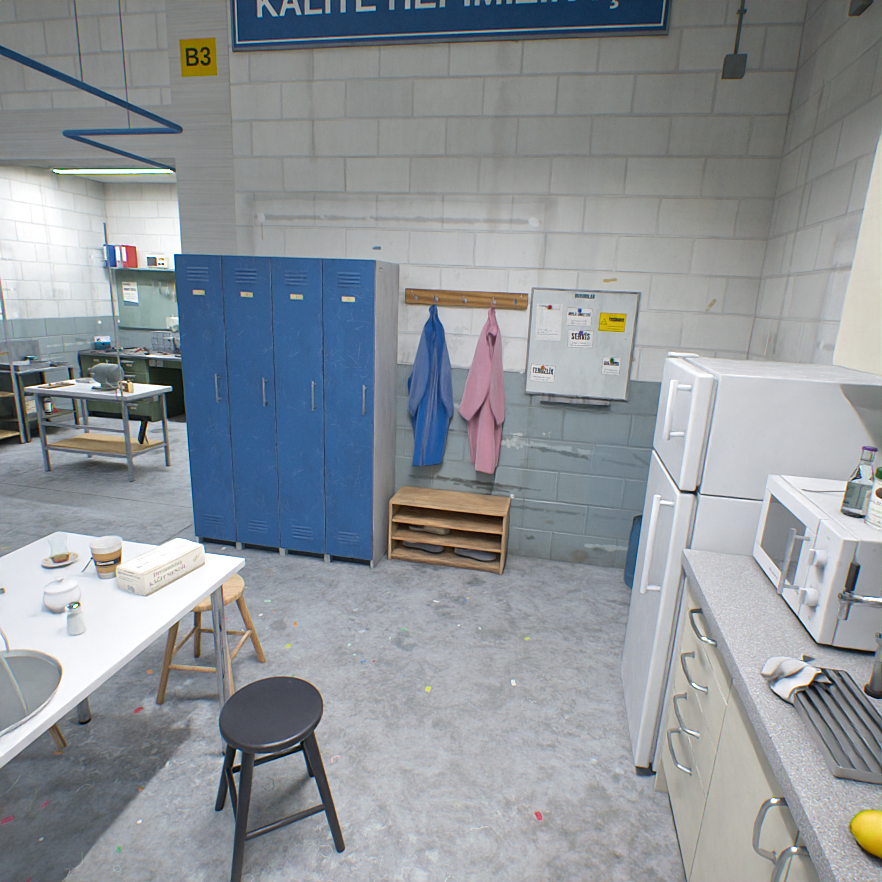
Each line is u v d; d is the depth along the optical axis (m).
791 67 2.753
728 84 2.822
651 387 3.257
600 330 3.224
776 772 0.939
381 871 1.625
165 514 4.078
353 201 3.338
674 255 3.064
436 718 2.231
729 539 1.723
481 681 2.459
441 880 1.607
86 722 2.115
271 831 1.730
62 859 1.610
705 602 1.434
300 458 3.315
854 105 2.132
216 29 3.250
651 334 3.186
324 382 3.167
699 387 1.633
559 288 3.209
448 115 3.119
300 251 3.477
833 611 1.211
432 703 2.313
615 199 3.055
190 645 2.611
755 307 3.047
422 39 3.031
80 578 1.704
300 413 3.244
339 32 3.104
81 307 6.683
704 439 1.677
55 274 6.296
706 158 2.924
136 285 7.039
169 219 6.763
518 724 2.218
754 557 1.650
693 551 1.710
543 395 3.388
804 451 1.618
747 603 1.420
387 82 3.140
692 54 2.822
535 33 2.918
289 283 3.065
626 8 2.811
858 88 2.111
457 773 1.976
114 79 3.445
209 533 3.577
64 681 1.263
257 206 3.461
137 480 4.749
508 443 3.509
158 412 6.812
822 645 1.253
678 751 1.691
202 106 3.376
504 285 3.283
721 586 1.502
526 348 3.346
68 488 4.495
